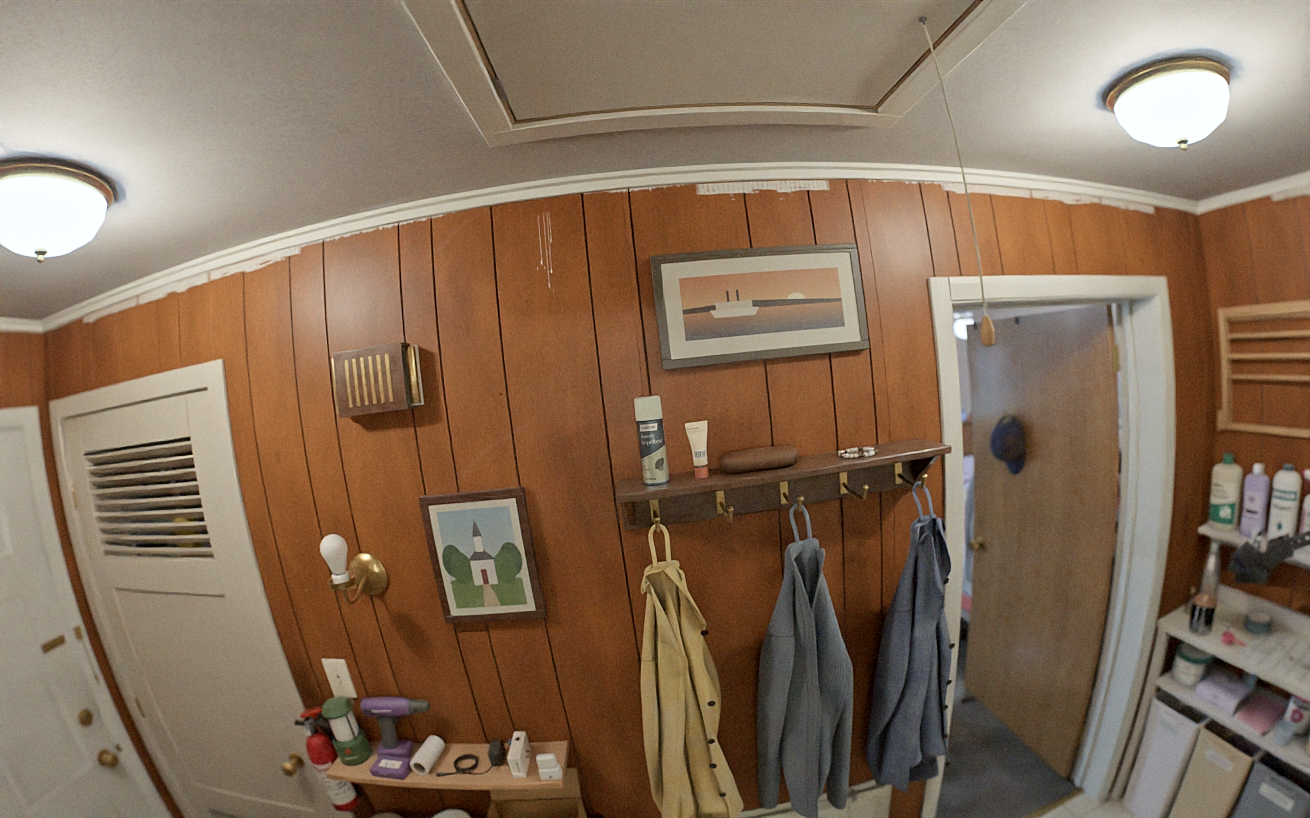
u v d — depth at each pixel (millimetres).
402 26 440
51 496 863
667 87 688
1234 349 1138
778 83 696
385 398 953
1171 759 1058
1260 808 654
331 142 644
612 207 1030
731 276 1042
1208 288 1214
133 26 257
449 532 1016
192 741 989
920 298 1103
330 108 555
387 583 1026
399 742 1008
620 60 601
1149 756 1162
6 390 723
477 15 455
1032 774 1599
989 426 2130
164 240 751
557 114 727
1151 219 1172
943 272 1105
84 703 789
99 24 228
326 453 998
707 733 937
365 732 1035
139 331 921
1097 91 633
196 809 986
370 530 1016
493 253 1016
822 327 1065
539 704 1072
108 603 936
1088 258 1149
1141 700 1287
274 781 1023
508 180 962
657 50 587
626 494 924
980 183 1095
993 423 2098
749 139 906
